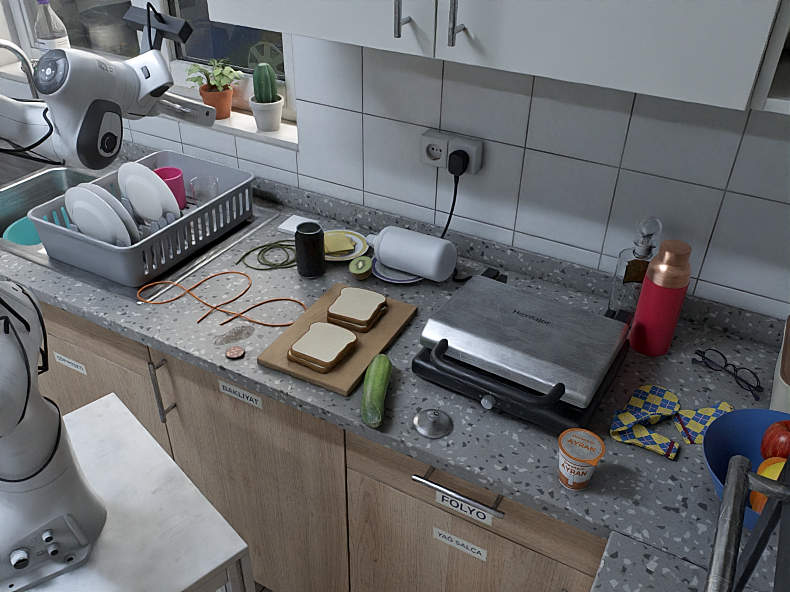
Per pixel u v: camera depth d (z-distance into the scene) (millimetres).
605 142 1380
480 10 1043
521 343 1219
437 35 1096
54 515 975
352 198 1765
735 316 1415
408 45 1128
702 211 1354
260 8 1231
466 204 1608
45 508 969
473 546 1284
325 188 1792
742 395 1284
